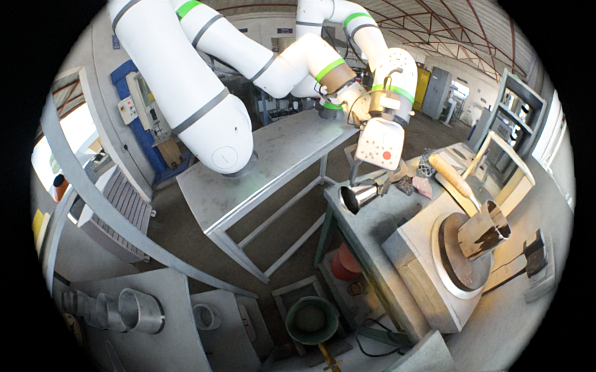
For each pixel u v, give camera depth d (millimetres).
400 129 279
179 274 294
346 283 866
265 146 612
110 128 698
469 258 176
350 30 347
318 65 312
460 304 145
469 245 176
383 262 325
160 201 1492
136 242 169
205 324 440
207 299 525
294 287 907
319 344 364
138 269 856
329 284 868
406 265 263
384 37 4176
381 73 252
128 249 734
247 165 492
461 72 3756
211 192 447
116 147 840
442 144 2599
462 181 177
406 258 262
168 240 1165
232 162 268
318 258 888
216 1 1381
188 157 1913
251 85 2451
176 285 272
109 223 112
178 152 1767
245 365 336
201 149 226
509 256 158
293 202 1349
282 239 1259
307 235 1137
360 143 328
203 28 163
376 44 318
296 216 1411
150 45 72
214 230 380
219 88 195
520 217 186
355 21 305
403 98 243
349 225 400
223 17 180
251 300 824
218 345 383
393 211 425
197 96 167
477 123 1223
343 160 1967
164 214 1368
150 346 122
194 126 191
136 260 845
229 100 221
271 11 2643
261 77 330
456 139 3019
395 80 234
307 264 1118
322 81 349
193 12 117
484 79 2618
